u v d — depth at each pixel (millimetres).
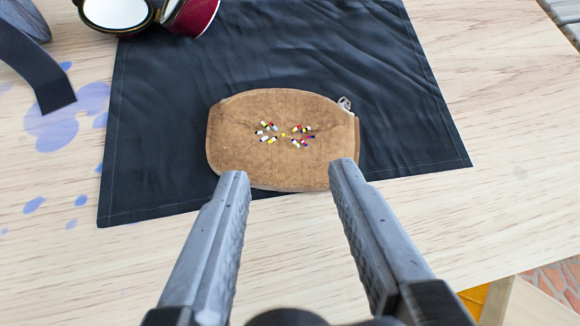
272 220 130
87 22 146
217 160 134
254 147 133
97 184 132
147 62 163
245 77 162
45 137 141
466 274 125
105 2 164
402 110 159
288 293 118
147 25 160
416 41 183
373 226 57
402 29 187
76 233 123
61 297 113
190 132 145
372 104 159
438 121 158
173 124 147
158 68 161
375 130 152
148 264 119
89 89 154
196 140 144
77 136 142
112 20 164
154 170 136
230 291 59
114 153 138
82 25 173
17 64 144
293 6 189
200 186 134
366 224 58
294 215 132
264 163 131
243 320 113
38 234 122
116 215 126
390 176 142
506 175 147
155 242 123
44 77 152
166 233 125
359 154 141
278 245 126
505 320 141
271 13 185
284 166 131
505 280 153
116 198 129
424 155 148
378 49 177
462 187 143
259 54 170
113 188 131
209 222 64
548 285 951
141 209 128
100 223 124
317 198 136
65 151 138
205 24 150
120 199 129
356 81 165
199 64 164
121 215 126
